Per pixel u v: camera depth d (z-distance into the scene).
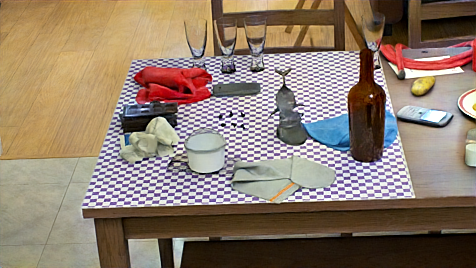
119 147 2.502
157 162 2.416
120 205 2.236
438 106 2.614
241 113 2.619
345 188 2.246
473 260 2.501
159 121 2.496
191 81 2.784
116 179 2.349
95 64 5.131
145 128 2.571
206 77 2.869
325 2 5.812
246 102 2.707
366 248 2.580
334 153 2.404
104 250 2.305
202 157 2.309
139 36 5.473
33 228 3.672
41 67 5.137
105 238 2.291
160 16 5.757
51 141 4.333
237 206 2.219
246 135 2.522
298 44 5.043
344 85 2.773
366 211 2.258
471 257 2.514
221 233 2.297
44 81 4.962
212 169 2.328
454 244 2.573
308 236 3.511
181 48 5.268
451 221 2.261
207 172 2.329
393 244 2.589
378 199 2.199
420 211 2.253
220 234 2.298
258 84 2.777
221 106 2.692
